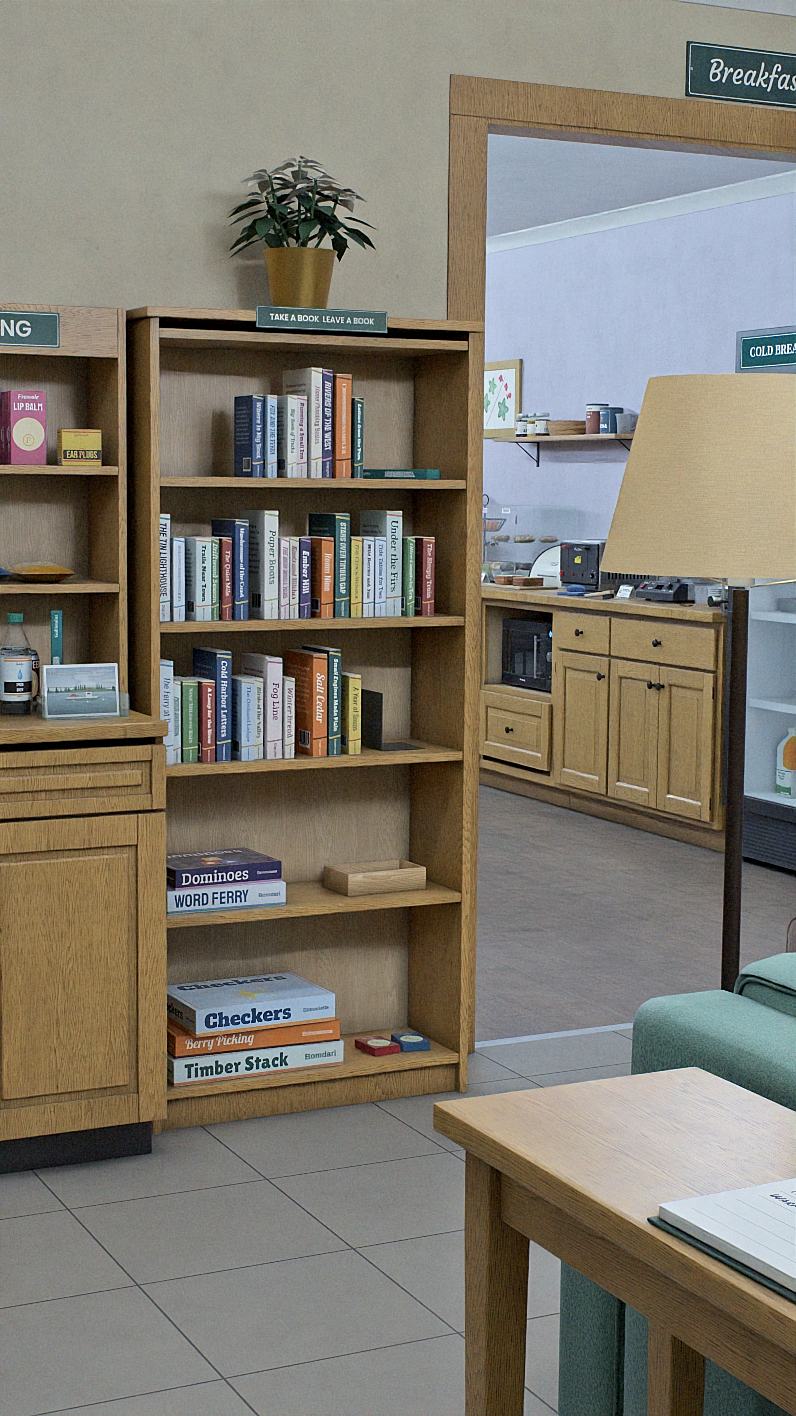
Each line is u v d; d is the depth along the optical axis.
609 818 8.448
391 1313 3.397
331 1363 3.202
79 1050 4.032
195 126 4.423
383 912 4.803
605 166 7.910
